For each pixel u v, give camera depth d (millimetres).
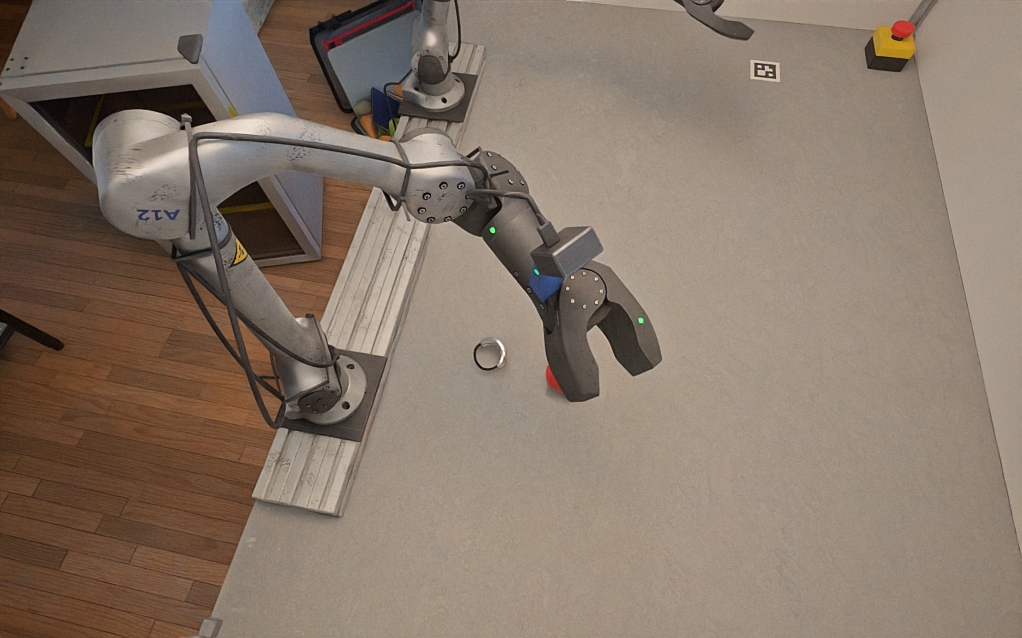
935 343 860
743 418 811
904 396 822
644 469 779
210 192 382
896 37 1104
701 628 688
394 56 2200
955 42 1031
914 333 869
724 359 855
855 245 947
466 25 1241
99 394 1822
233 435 1749
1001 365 801
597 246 418
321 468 749
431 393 838
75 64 1299
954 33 1038
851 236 956
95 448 1738
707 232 966
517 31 1228
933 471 771
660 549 731
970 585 704
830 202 991
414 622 697
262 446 1731
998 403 795
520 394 835
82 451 1735
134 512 1646
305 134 406
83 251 2091
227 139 369
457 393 837
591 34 1218
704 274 926
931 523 739
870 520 742
